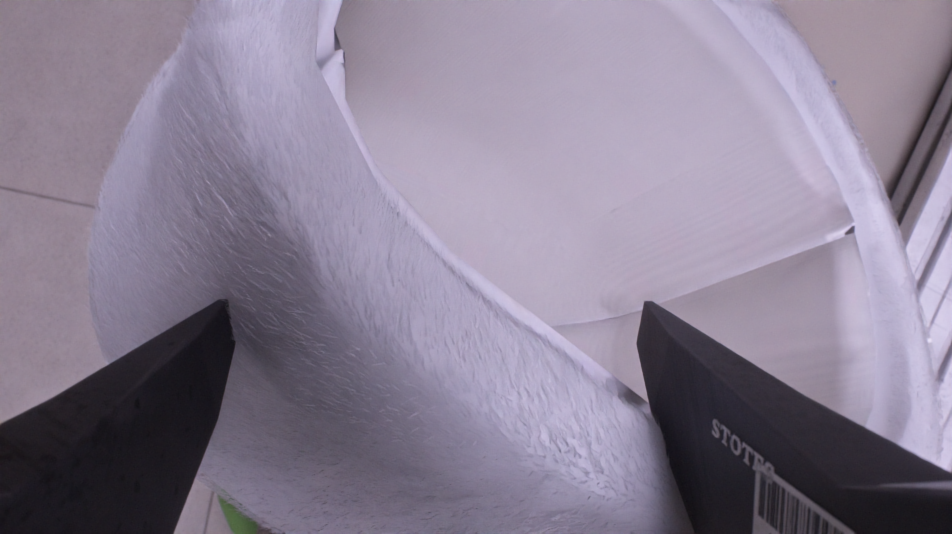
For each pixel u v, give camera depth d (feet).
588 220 1.075
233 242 0.369
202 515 3.832
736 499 0.311
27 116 3.803
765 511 0.287
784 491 0.273
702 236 0.956
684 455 0.360
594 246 1.083
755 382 0.318
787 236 0.862
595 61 0.862
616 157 0.984
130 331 0.538
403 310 0.328
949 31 1.574
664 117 0.913
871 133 1.559
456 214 1.066
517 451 0.329
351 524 0.557
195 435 0.356
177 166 0.419
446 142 1.002
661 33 0.815
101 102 3.827
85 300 3.810
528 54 0.859
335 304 0.331
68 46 3.820
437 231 1.060
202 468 0.578
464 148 1.015
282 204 0.338
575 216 1.079
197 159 0.397
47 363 3.794
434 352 0.324
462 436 0.336
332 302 0.332
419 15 0.775
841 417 0.289
